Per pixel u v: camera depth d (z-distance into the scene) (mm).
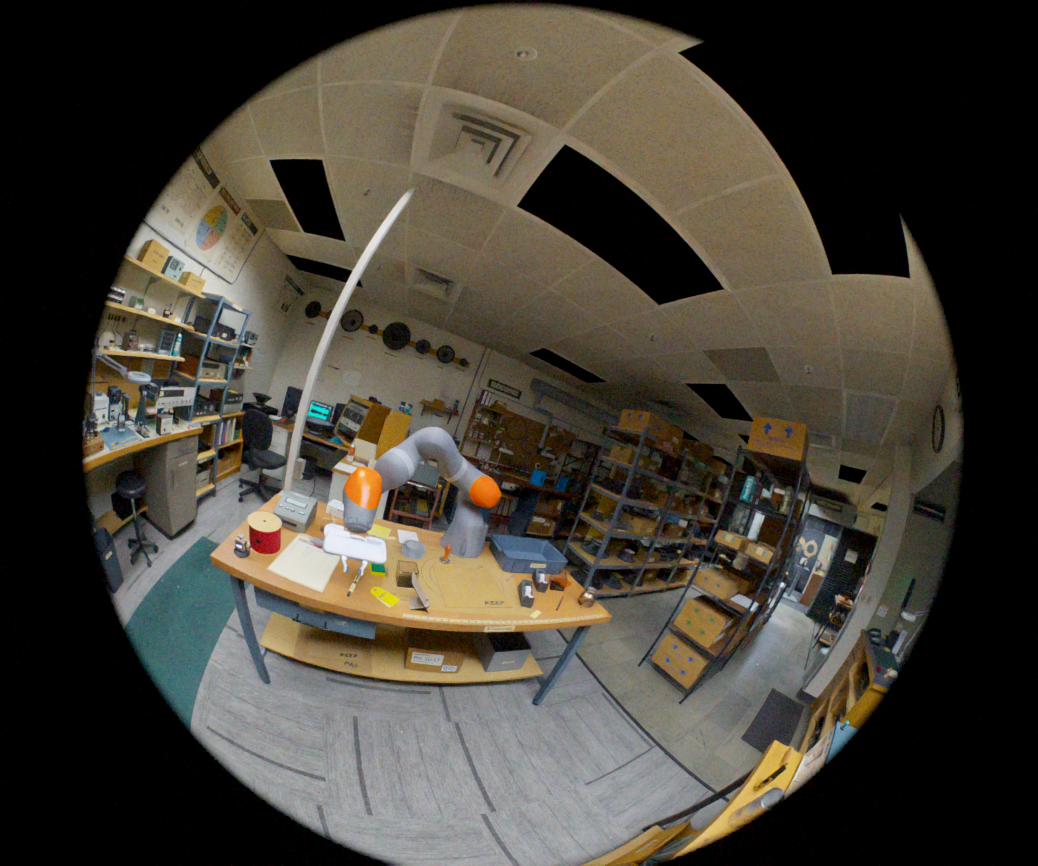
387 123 499
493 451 4518
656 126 390
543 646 1811
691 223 804
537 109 458
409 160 792
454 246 1639
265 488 2030
